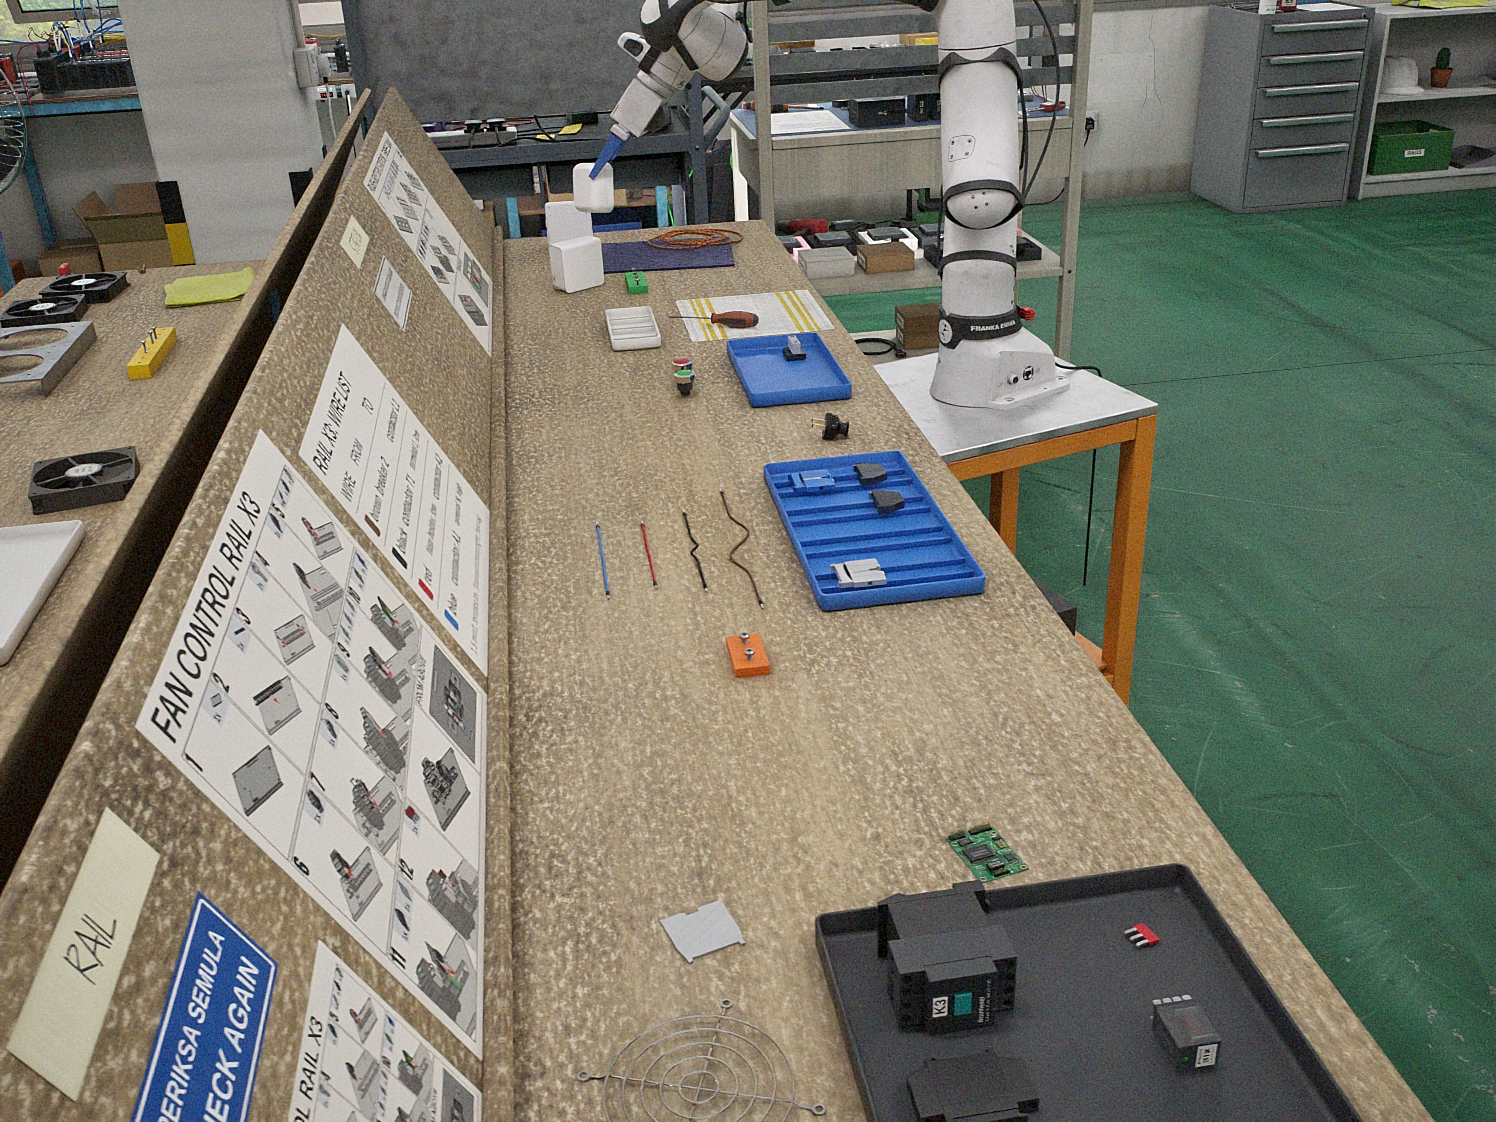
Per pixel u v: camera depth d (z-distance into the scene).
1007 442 2.039
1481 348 4.309
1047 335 4.597
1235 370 4.226
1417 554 3.120
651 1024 0.898
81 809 0.631
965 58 1.943
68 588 1.488
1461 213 5.784
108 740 0.678
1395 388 4.036
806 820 1.080
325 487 1.134
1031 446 2.064
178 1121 0.577
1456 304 4.708
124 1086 0.561
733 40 2.186
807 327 2.186
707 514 1.587
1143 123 6.179
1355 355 4.300
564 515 1.600
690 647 1.323
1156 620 2.908
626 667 1.295
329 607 1.007
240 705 0.813
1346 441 3.706
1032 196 6.248
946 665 1.274
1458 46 6.208
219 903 0.688
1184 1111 0.816
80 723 1.064
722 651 1.314
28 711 0.701
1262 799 2.358
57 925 0.576
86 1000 0.567
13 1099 0.507
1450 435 3.713
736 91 5.413
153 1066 0.582
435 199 2.344
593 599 1.416
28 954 0.553
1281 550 3.165
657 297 2.372
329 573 1.042
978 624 1.339
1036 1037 0.871
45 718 0.792
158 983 0.614
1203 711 2.601
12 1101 0.506
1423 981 1.974
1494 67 6.279
